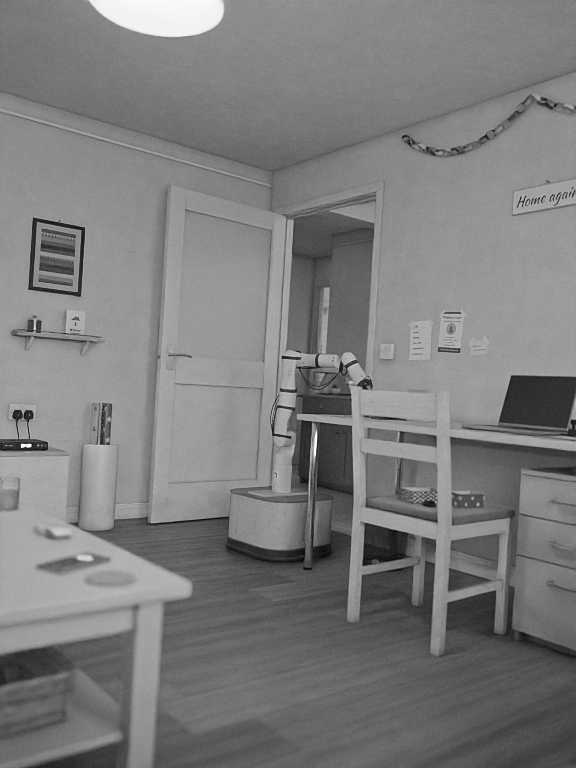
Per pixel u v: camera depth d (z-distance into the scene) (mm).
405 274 3940
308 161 4658
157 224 4431
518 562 2558
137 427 4391
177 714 1839
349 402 6043
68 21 3020
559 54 3050
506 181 3455
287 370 3719
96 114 4071
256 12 2856
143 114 4028
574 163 3180
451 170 3724
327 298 11574
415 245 3893
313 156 4576
